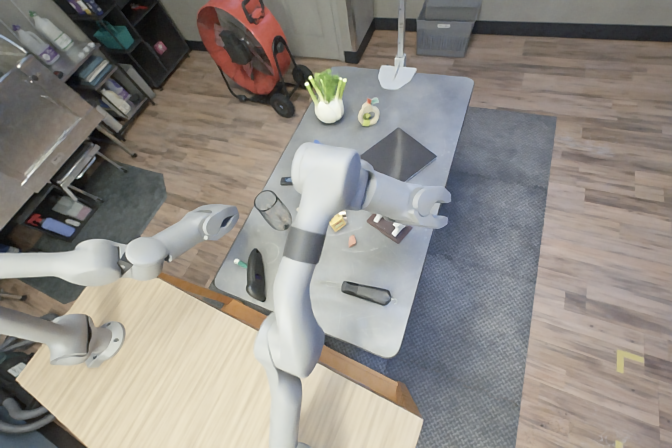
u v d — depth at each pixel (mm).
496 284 1455
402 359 1385
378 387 1223
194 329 743
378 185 398
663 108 1721
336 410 607
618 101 1798
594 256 1438
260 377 663
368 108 839
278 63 1995
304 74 2225
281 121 2272
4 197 1724
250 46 1957
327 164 296
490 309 1410
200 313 759
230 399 654
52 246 2123
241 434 620
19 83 1674
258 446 605
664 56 1881
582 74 1938
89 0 2084
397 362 1383
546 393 1238
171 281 1111
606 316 1319
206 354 709
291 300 290
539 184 1644
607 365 1241
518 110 1906
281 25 2355
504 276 1464
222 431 629
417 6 2285
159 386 696
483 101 1992
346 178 297
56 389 740
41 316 1837
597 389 1213
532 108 1892
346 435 585
